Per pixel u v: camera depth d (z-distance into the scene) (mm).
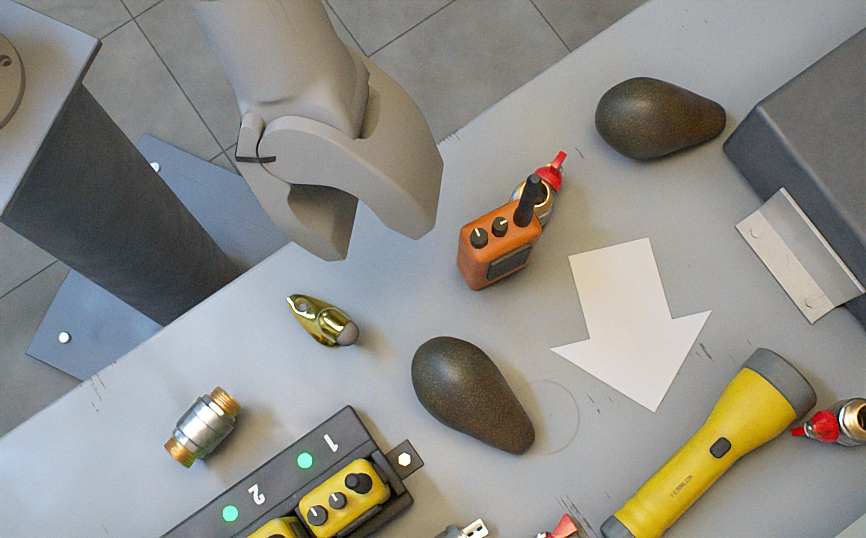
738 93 905
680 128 843
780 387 792
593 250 874
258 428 843
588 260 872
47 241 1098
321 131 583
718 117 871
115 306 1760
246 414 845
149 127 1843
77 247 1131
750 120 808
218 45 559
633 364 853
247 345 857
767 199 862
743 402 798
